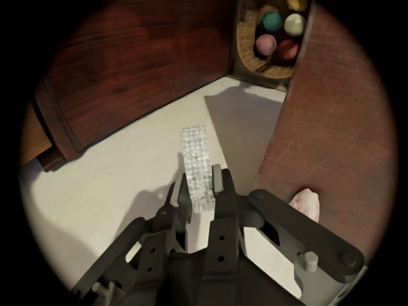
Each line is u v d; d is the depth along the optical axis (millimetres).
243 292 53
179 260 71
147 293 53
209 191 129
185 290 59
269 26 615
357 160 144
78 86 301
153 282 59
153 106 504
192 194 128
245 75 868
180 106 580
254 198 88
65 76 271
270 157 197
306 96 140
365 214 167
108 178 329
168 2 383
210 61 665
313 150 164
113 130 416
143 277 62
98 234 246
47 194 287
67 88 284
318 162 168
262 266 228
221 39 665
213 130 479
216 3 537
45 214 257
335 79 121
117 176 335
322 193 185
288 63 726
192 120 514
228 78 847
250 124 516
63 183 311
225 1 573
